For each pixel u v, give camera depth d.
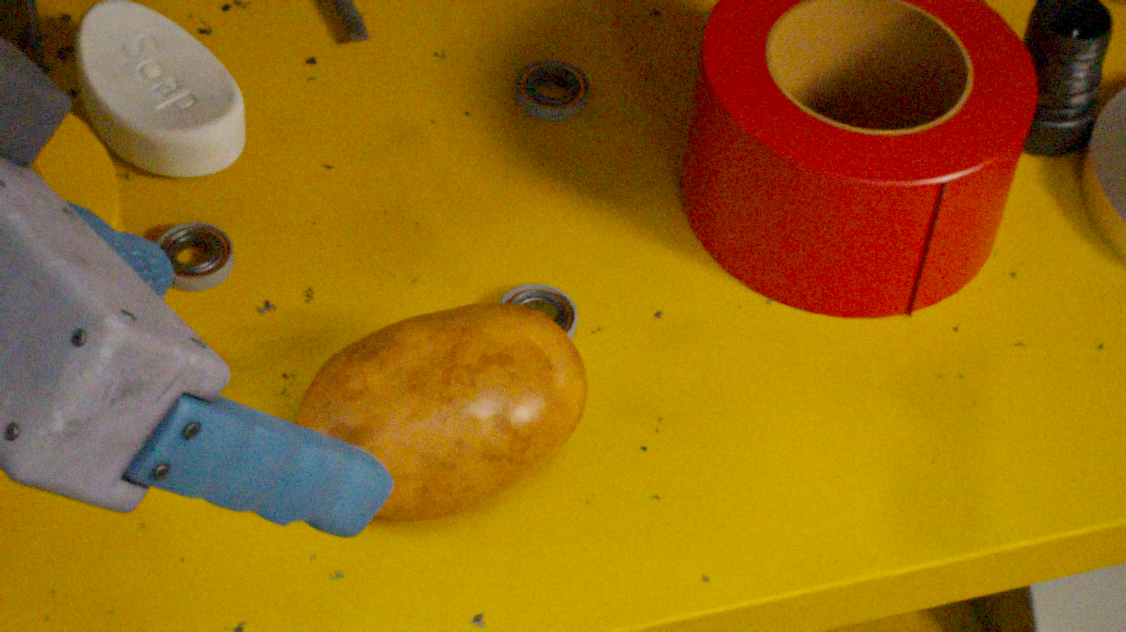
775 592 0.777
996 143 0.824
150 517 0.781
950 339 0.859
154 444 0.507
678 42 0.962
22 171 0.549
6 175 0.532
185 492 0.524
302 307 0.850
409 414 0.745
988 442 0.827
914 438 0.826
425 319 0.781
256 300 0.851
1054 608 1.164
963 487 0.812
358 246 0.872
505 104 0.930
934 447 0.824
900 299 0.857
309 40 0.949
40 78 0.548
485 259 0.872
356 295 0.855
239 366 0.829
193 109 0.876
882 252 0.834
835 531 0.796
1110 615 1.172
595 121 0.926
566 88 0.936
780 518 0.798
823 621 0.796
